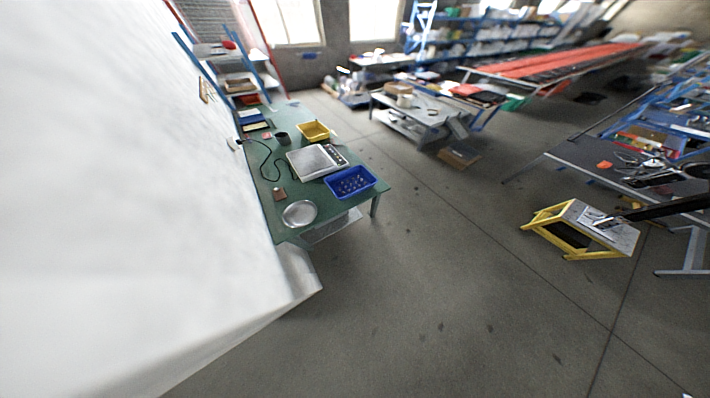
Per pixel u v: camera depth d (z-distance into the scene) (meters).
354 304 1.162
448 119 2.054
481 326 1.097
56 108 0.275
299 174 1.032
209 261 0.390
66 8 0.420
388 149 2.475
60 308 0.174
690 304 1.212
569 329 1.098
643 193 1.207
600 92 4.653
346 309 1.141
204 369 0.938
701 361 1.010
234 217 0.611
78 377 0.162
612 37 11.332
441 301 1.187
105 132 0.331
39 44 0.308
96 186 0.265
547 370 0.968
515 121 3.239
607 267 1.378
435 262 1.371
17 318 0.151
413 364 0.971
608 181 1.301
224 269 0.420
